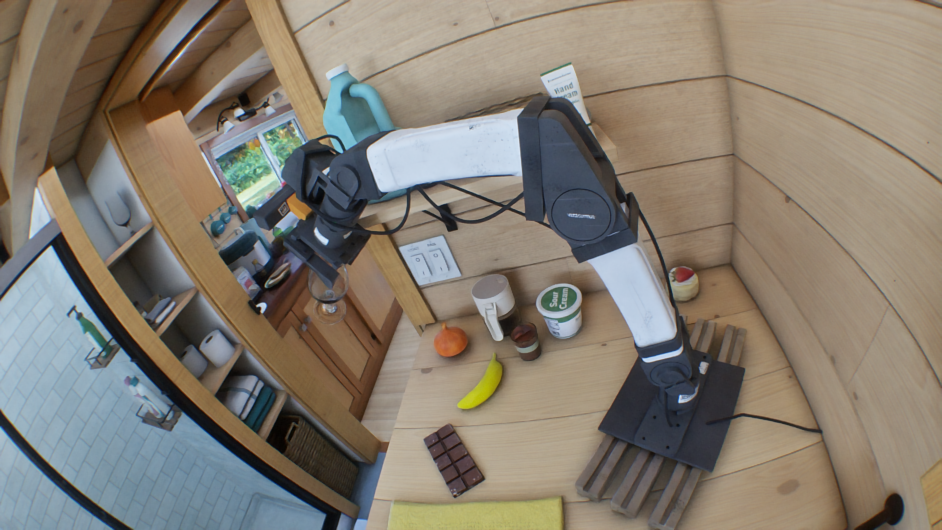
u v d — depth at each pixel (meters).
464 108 0.607
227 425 0.964
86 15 0.165
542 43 0.515
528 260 0.800
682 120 0.556
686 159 0.601
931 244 0.126
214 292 1.030
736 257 0.681
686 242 0.714
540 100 0.308
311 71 0.575
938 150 0.088
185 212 0.939
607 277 0.364
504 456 0.577
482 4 0.482
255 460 1.058
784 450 0.372
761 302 0.583
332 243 0.485
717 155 0.581
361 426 1.655
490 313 0.745
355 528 1.358
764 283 0.559
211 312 1.088
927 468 0.096
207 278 1.008
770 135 0.411
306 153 0.381
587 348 0.704
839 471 0.280
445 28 0.515
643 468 0.441
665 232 0.708
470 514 0.495
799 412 0.401
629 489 0.419
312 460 1.376
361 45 0.541
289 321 1.573
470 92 0.587
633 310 0.381
